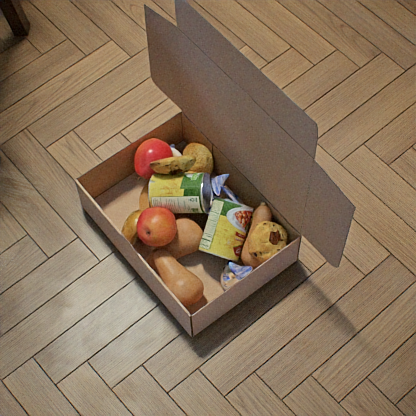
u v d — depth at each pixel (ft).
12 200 5.502
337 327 5.029
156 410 4.801
